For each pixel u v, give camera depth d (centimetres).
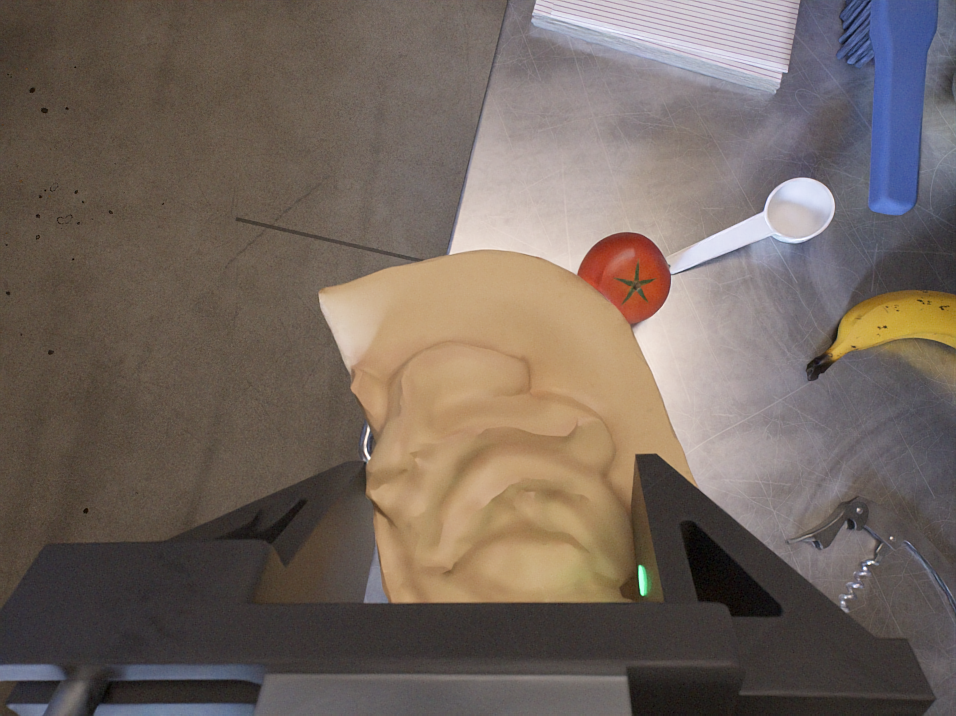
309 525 10.1
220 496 126.1
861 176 50.6
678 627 7.0
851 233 49.7
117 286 133.1
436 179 140.5
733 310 48.1
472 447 12.3
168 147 139.4
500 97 50.7
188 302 133.1
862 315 45.9
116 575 8.2
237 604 7.7
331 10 147.2
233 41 144.7
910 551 45.3
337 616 7.4
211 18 145.6
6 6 144.0
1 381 128.6
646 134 50.6
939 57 52.9
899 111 45.3
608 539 13.5
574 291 14.0
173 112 140.9
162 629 7.5
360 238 137.3
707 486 45.6
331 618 7.4
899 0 46.9
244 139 140.4
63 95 140.6
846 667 8.9
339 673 7.2
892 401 47.3
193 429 128.3
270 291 134.2
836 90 52.0
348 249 136.7
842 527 45.4
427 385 12.6
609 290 42.7
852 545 45.2
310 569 9.7
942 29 53.4
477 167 49.5
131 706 8.0
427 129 142.7
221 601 7.7
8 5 144.0
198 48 144.1
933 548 44.8
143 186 137.5
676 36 50.9
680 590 10.0
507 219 48.8
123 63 142.6
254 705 7.8
